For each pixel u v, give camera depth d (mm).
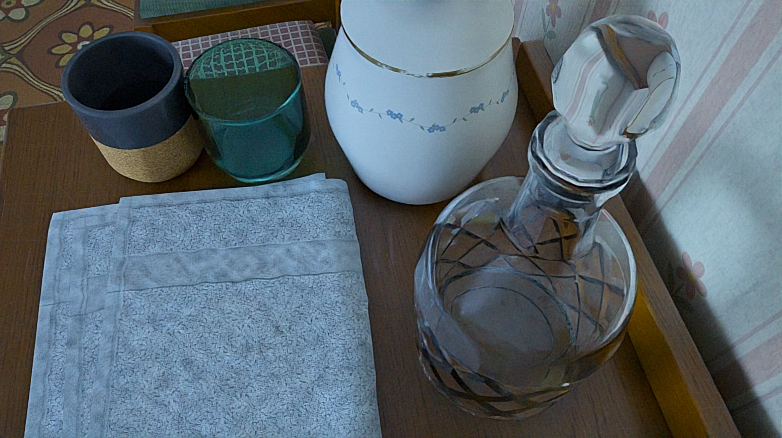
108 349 383
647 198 431
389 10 347
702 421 338
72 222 440
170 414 363
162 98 401
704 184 365
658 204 418
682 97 372
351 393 367
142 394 369
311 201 442
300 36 1049
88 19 1773
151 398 368
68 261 423
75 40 1728
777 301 322
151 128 411
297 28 1060
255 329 391
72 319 397
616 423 378
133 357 381
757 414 354
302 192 446
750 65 312
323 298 403
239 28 1201
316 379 375
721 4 325
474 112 367
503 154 485
